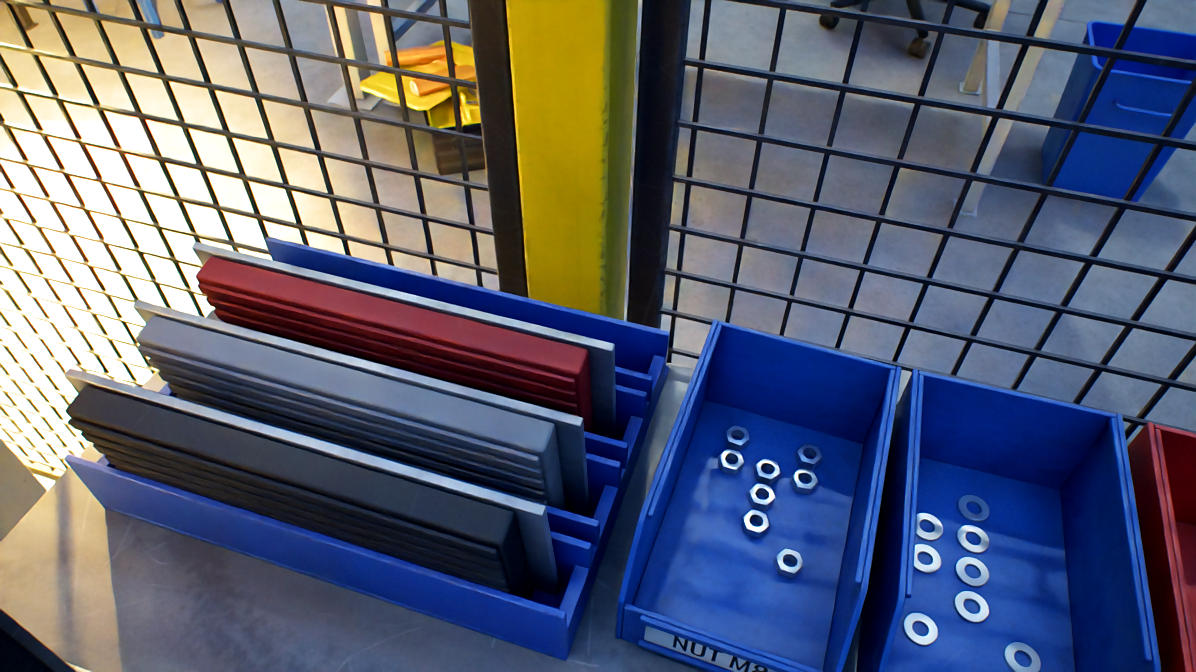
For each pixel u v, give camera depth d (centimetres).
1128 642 36.1
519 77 47.4
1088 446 44.3
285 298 44.4
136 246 77.9
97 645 41.7
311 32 262.9
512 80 47.8
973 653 40.9
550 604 42.8
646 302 60.6
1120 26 197.3
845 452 49.0
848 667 41.1
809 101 236.9
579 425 38.3
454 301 53.6
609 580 44.2
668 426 51.1
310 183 209.5
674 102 48.1
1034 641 41.3
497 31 48.4
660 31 45.3
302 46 256.8
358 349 45.6
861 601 35.9
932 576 43.7
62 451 153.6
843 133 226.0
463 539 35.2
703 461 48.5
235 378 41.5
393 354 45.4
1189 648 34.3
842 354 45.2
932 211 203.2
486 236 195.9
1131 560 37.0
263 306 45.1
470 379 44.3
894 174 47.8
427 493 36.0
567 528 41.8
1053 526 45.8
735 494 47.0
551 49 45.4
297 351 41.4
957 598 42.7
